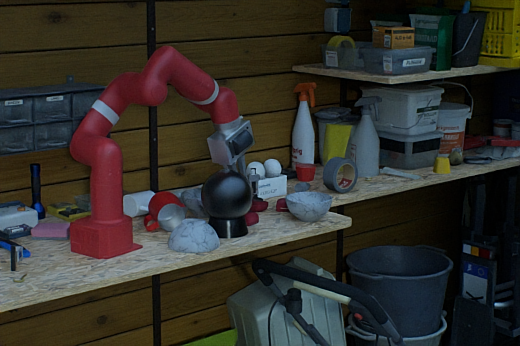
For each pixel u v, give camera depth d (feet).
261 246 8.250
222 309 10.873
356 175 10.022
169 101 9.930
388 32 9.955
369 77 10.000
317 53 11.163
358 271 11.386
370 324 8.213
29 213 8.548
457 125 11.485
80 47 9.176
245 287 10.932
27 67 8.845
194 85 8.212
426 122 11.022
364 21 11.569
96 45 9.272
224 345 10.524
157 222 8.484
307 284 8.624
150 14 9.559
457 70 10.495
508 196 12.439
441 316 12.036
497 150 11.758
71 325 9.617
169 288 10.333
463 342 11.804
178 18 9.828
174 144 10.061
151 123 9.785
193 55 10.030
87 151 7.829
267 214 9.120
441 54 10.345
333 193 9.939
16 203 8.802
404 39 9.980
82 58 9.196
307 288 8.594
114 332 9.969
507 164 11.444
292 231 8.561
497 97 13.234
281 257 11.332
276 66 10.791
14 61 8.753
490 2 10.839
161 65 7.965
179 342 10.549
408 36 9.994
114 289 9.876
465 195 13.069
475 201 11.879
